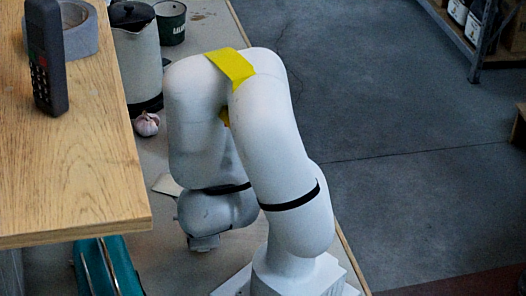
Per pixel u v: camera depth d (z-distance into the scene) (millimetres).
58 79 903
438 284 2579
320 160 3037
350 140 3145
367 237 2732
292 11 3942
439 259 2668
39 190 836
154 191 1505
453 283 2586
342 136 3162
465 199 2916
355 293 1327
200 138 1038
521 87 3559
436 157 3099
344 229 2756
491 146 3182
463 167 3062
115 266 1145
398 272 2613
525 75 3648
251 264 1365
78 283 1199
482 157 3121
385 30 3859
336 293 1276
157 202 1483
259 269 1255
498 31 3370
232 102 956
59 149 891
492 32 3415
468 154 3129
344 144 3123
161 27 1871
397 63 3623
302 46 3679
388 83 3485
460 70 3624
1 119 930
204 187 1106
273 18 3872
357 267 1386
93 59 1040
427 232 2768
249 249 1404
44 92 915
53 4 842
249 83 954
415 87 3477
